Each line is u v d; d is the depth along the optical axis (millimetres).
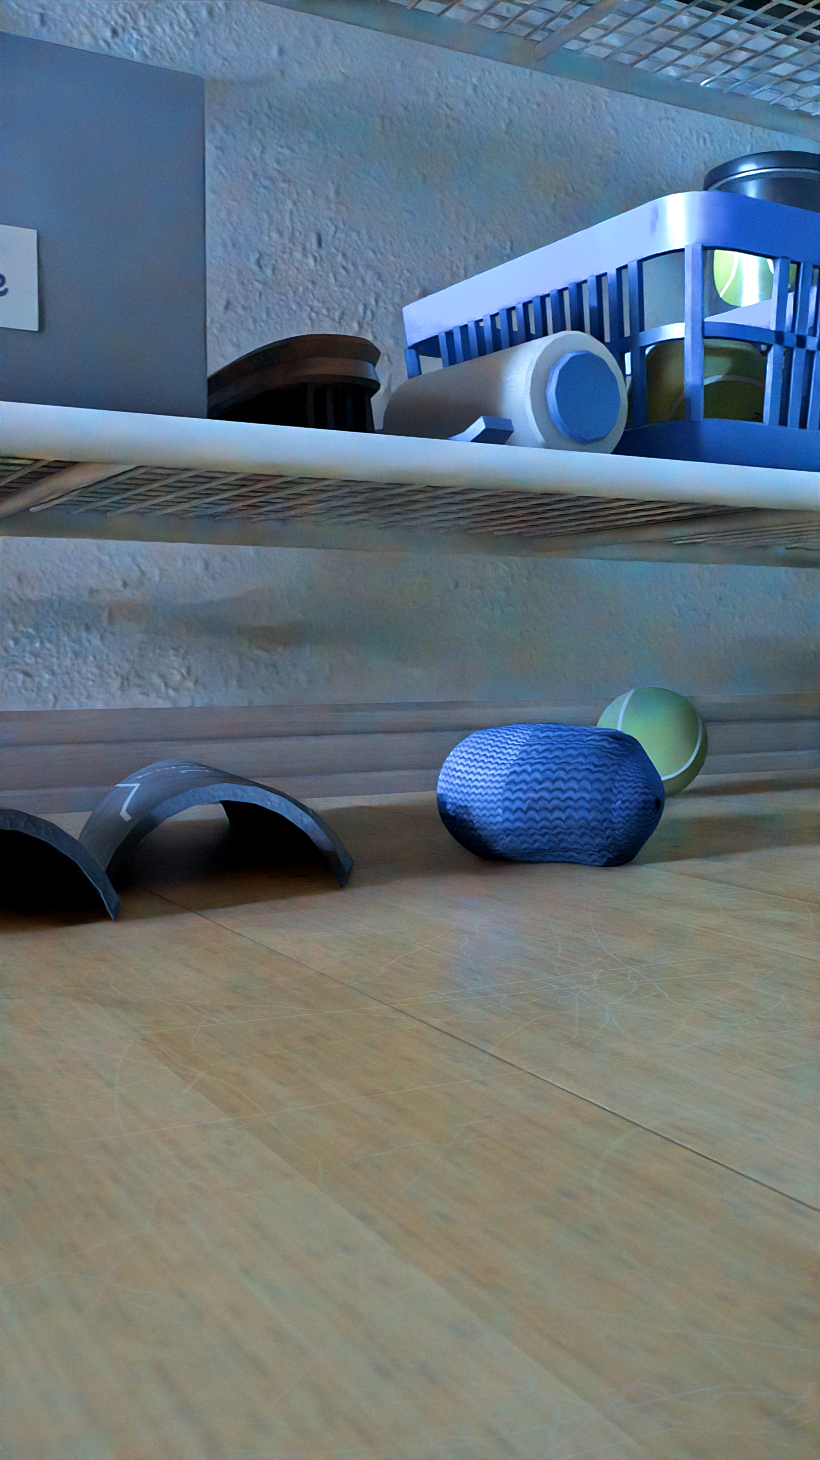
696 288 547
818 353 581
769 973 366
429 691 862
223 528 718
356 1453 147
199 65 771
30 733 731
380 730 836
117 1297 183
